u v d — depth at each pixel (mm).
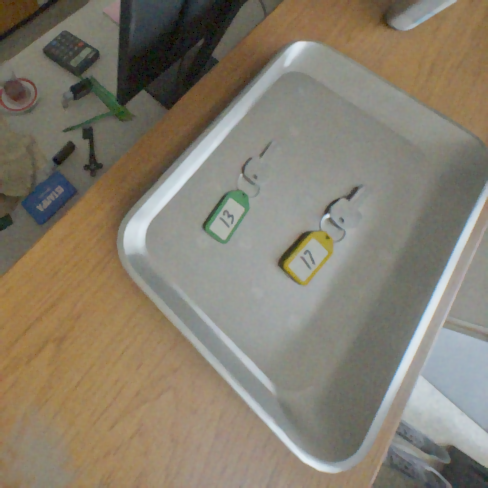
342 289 136
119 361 127
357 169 159
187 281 137
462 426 874
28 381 124
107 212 153
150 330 132
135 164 163
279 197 153
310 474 113
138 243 141
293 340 128
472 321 598
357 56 194
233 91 183
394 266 137
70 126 449
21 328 132
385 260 140
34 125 450
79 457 115
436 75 187
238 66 190
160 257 141
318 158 162
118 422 119
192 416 120
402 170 159
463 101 180
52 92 474
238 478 112
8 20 1362
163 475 113
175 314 117
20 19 1416
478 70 189
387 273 136
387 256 141
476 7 211
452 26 204
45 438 117
